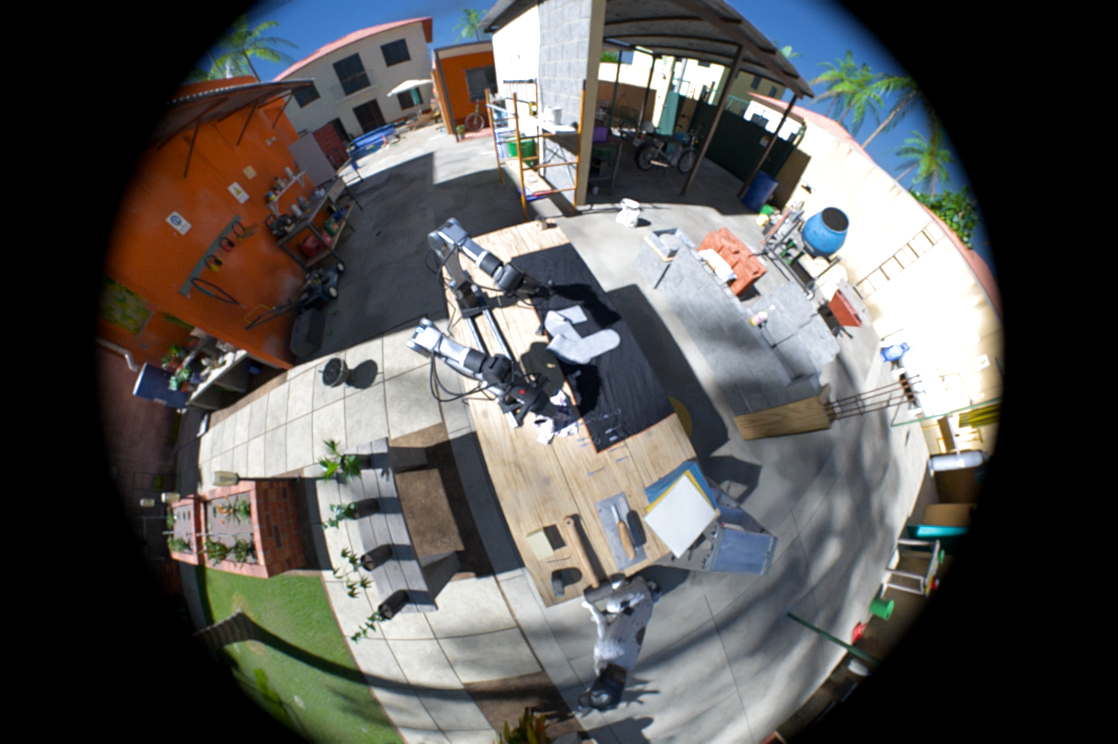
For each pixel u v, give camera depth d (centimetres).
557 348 84.9
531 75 188.6
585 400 78.1
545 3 83.3
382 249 250.0
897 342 144.7
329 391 163.9
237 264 104.0
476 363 51.5
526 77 201.1
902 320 135.8
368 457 101.3
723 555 57.4
